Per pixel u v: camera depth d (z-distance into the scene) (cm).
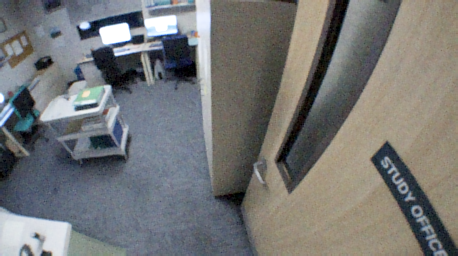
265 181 91.4
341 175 37.5
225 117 95.0
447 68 11.7
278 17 59.9
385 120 24.5
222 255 133.3
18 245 50.1
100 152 186.7
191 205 167.3
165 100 287.4
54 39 255.1
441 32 11.2
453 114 11.8
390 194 23.2
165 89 310.6
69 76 323.4
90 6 235.7
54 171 181.3
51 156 197.8
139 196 171.1
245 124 101.6
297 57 49.9
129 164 198.8
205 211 163.3
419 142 17.7
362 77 28.3
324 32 35.9
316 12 36.6
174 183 184.3
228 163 129.6
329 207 41.9
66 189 166.2
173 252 133.6
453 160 11.8
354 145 33.0
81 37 280.9
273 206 82.9
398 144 21.9
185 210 163.4
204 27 80.1
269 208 88.6
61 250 56.4
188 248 137.1
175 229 149.2
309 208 52.0
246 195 135.1
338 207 38.3
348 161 35.0
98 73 281.1
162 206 165.1
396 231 20.4
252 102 90.2
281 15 59.4
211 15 56.8
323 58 40.4
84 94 151.2
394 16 17.7
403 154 20.8
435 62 13.3
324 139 43.2
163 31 285.2
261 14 58.5
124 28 263.9
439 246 11.4
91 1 230.3
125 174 188.8
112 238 136.3
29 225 60.2
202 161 205.4
